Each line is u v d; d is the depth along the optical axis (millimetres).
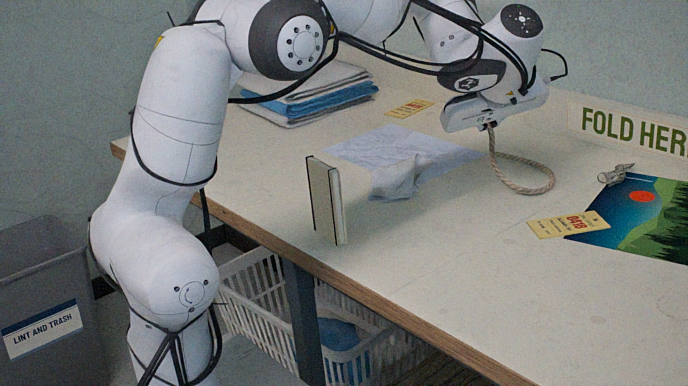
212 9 999
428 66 1941
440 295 1180
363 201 1488
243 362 1343
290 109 1859
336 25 1006
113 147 1888
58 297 2238
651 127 1513
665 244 1255
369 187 1542
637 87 1530
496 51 1216
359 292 1236
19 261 2426
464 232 1347
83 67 2674
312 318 1546
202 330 1050
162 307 923
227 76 967
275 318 1878
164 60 931
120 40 2731
